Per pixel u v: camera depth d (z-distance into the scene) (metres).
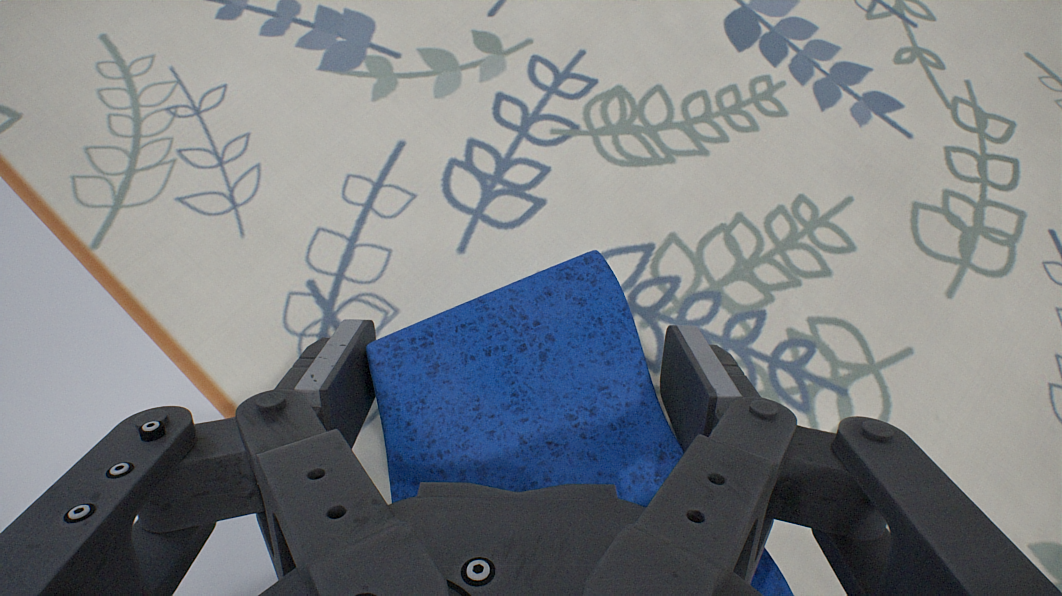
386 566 0.064
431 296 0.168
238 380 0.155
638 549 0.067
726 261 0.180
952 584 0.074
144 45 0.192
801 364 0.170
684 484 0.081
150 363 0.156
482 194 0.182
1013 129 0.209
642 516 0.075
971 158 0.203
